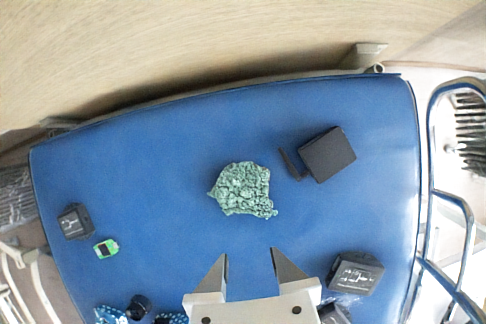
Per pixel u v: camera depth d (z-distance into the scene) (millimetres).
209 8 216
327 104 337
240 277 405
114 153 405
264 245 387
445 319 242
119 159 405
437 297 404
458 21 336
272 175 365
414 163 326
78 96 408
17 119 392
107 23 194
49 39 175
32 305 1782
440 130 918
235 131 363
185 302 153
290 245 380
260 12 238
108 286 460
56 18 146
